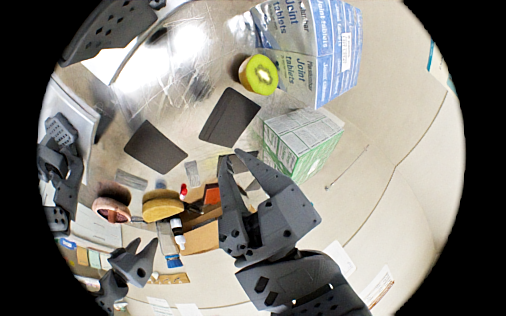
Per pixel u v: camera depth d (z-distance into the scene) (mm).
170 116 143
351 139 875
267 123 228
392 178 554
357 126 931
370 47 368
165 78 106
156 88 107
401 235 266
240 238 62
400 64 218
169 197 256
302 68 102
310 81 106
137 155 144
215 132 198
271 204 75
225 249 63
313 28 55
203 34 89
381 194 532
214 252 570
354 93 788
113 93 72
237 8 75
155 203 220
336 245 465
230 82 153
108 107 76
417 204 292
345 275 319
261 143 281
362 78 622
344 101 948
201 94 145
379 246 330
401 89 321
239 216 75
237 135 226
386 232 360
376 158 705
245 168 316
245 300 352
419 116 240
